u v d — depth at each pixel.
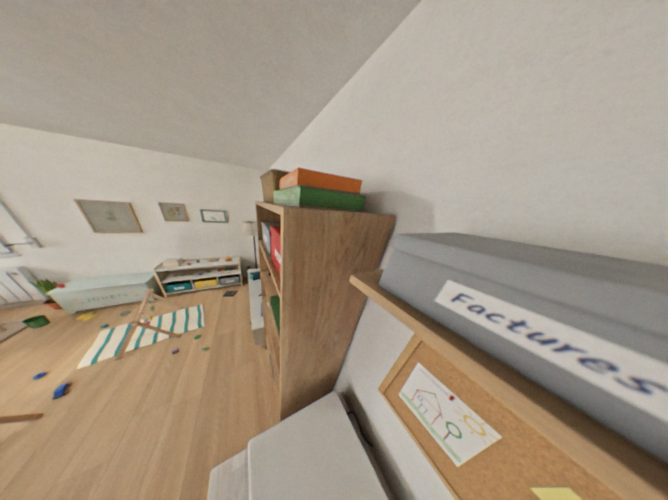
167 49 0.469
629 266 0.124
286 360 0.490
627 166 0.160
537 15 0.198
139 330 1.620
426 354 0.358
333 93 0.588
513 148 0.225
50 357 1.307
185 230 2.165
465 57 0.261
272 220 0.916
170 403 1.092
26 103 0.888
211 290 2.430
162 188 1.865
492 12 0.230
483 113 0.249
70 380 1.168
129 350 1.410
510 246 0.171
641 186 0.155
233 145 1.283
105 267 1.973
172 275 2.241
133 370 1.269
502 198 0.239
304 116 0.761
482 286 0.125
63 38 0.464
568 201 0.191
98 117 0.986
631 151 0.158
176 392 1.154
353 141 0.532
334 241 0.342
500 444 0.259
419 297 0.172
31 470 0.793
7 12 0.405
